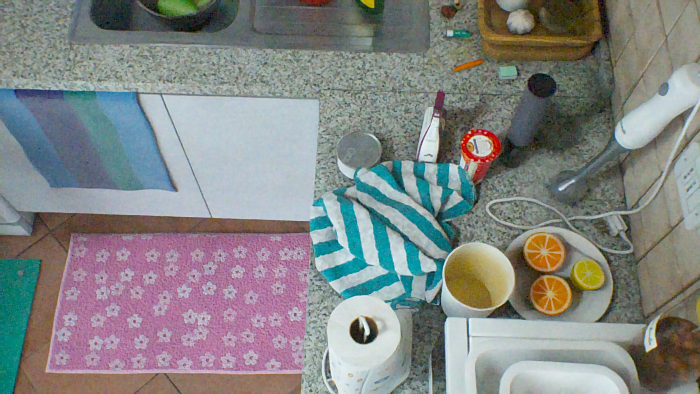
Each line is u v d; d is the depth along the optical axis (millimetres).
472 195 1320
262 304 2144
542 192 1340
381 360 966
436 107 1246
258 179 1874
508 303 1243
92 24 1529
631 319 1228
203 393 2031
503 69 1450
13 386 2033
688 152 1064
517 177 1355
